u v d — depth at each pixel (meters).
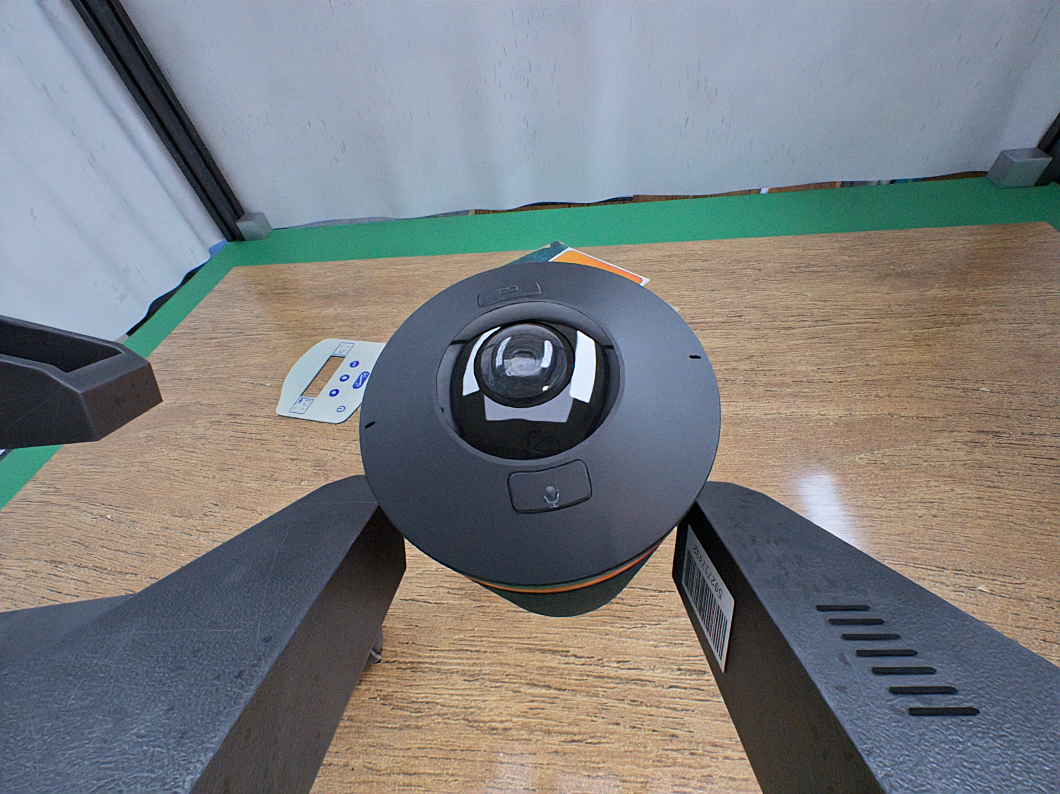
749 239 0.619
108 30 0.627
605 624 0.329
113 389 0.096
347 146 0.756
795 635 0.058
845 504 0.361
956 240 0.554
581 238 0.687
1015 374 0.417
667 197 0.884
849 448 0.392
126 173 0.696
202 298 0.736
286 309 0.675
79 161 0.631
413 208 0.805
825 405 0.425
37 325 0.101
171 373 0.611
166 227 0.760
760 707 0.064
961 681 0.052
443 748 0.294
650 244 0.647
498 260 0.678
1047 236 0.535
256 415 0.531
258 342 0.629
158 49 0.682
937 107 0.598
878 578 0.069
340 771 0.294
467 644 0.334
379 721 0.310
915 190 0.640
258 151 0.771
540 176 0.753
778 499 0.372
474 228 0.758
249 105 0.722
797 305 0.520
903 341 0.462
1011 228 0.554
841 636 0.058
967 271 0.516
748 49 0.581
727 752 0.273
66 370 0.104
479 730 0.298
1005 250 0.529
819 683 0.052
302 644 0.062
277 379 0.569
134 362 0.105
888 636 0.058
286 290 0.712
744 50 0.582
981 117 0.602
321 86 0.695
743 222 0.651
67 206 0.631
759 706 0.065
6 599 0.416
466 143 0.724
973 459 0.370
